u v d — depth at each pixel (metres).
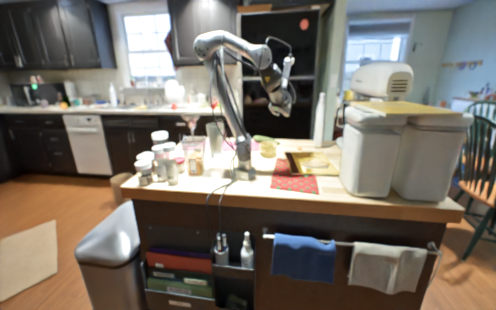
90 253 0.861
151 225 0.806
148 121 2.537
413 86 3.720
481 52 2.862
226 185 0.747
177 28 2.453
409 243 0.666
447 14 3.357
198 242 0.795
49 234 1.943
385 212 0.633
